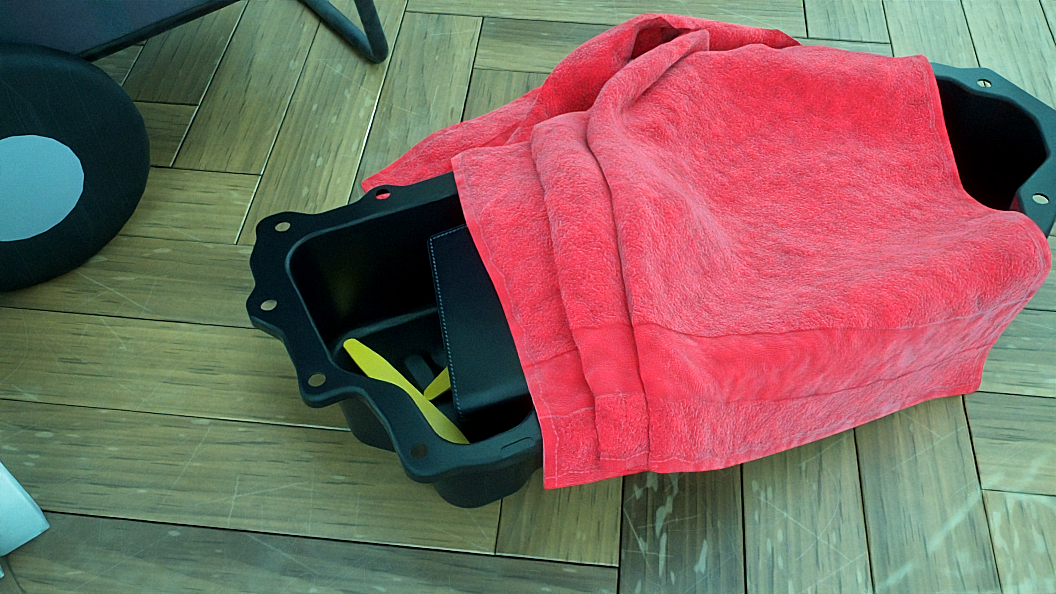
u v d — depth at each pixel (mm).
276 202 696
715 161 633
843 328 509
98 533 540
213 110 755
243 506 551
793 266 560
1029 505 553
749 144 645
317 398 493
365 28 742
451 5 839
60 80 559
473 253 554
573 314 495
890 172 624
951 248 541
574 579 525
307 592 520
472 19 827
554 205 529
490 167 591
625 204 520
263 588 521
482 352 526
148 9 590
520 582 524
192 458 569
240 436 578
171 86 772
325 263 584
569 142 573
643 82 620
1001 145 652
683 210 534
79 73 566
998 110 641
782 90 655
